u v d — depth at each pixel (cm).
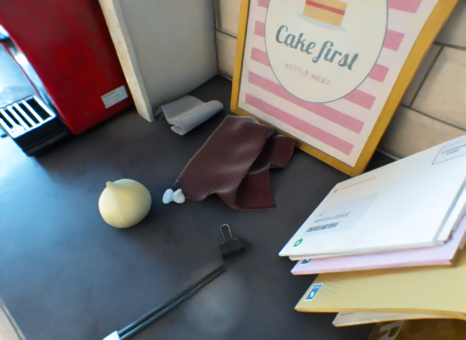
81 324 37.1
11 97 67.5
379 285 26.0
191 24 57.3
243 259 41.9
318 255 35.3
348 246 29.8
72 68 49.5
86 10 46.3
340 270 31.0
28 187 51.1
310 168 51.9
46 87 48.3
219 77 70.0
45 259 42.7
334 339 35.3
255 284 39.7
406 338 26.3
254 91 55.8
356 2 37.8
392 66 38.6
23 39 42.7
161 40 54.0
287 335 35.7
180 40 57.3
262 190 48.1
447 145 32.0
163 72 58.0
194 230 44.9
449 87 40.1
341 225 35.0
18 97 67.5
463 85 39.0
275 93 52.8
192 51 61.0
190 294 38.6
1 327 122.4
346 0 38.5
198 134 58.1
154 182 51.0
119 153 55.5
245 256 42.1
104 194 42.3
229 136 57.0
